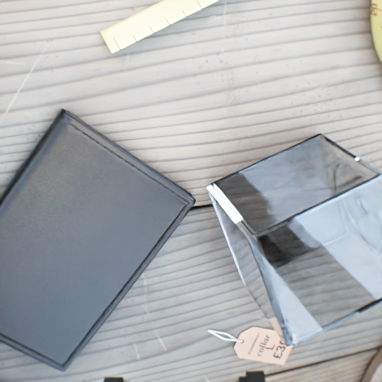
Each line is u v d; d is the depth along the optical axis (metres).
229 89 0.375
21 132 0.354
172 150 0.379
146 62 0.359
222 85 0.374
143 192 0.372
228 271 0.414
